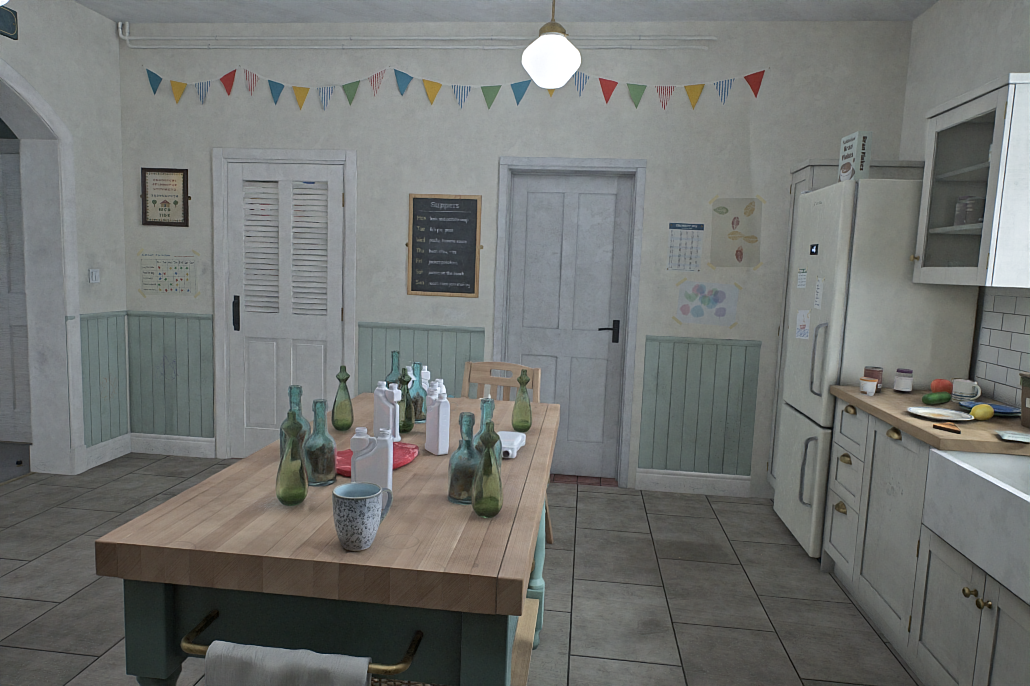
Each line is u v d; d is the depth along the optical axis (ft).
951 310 9.938
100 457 14.468
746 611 9.203
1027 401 7.667
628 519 12.436
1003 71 9.709
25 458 14.683
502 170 13.759
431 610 3.814
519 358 14.724
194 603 3.987
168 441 15.300
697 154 13.328
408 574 3.584
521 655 6.789
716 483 13.940
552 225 14.370
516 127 13.683
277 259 14.705
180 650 4.033
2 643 7.815
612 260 14.303
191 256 14.803
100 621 8.354
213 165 14.461
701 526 12.225
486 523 4.249
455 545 3.900
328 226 14.378
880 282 10.012
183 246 14.806
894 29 12.667
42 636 7.985
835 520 10.110
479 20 13.444
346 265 14.358
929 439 7.252
